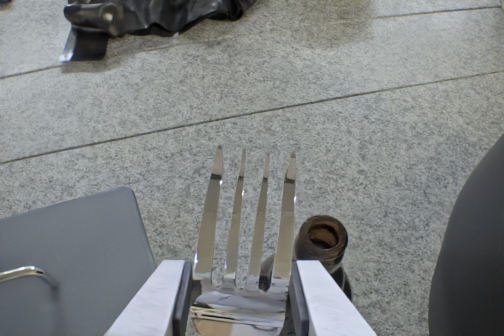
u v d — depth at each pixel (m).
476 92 0.601
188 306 0.138
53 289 0.328
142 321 0.113
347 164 0.522
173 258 0.448
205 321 0.142
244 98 0.565
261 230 0.142
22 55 0.584
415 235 0.479
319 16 0.660
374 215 0.489
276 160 0.519
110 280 0.336
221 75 0.583
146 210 0.474
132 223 0.363
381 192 0.505
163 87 0.566
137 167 0.502
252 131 0.538
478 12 0.703
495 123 0.574
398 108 0.574
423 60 0.627
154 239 0.458
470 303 0.302
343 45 0.630
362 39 0.640
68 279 0.333
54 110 0.537
